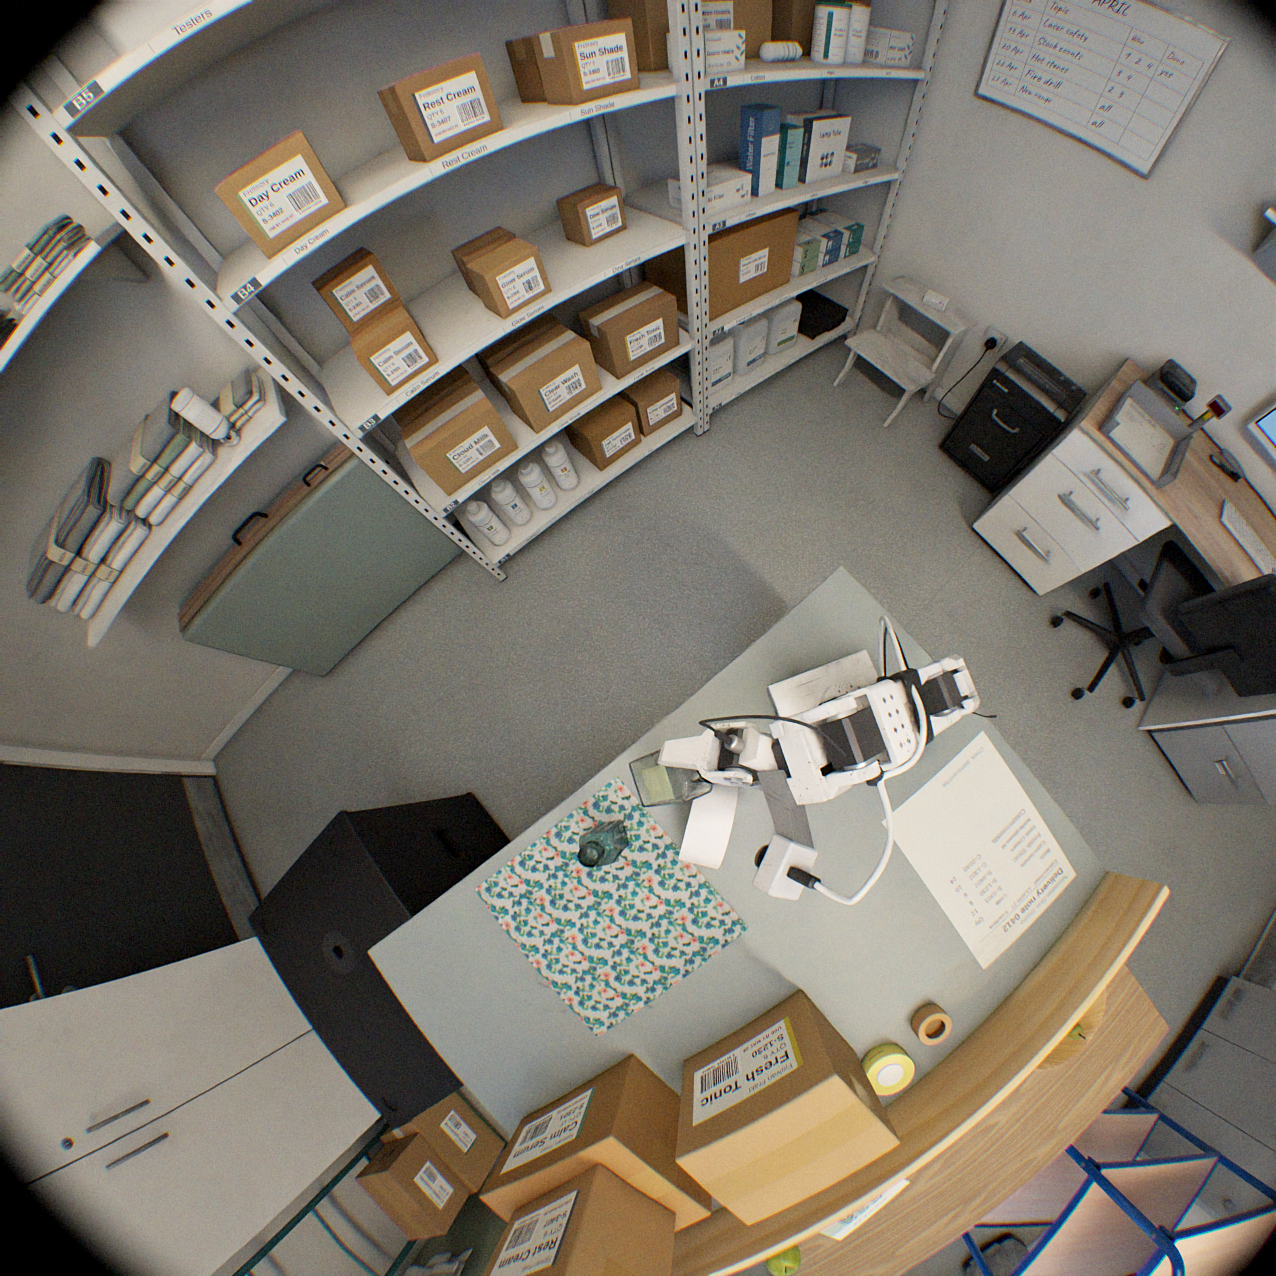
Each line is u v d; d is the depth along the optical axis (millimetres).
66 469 498
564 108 509
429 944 495
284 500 1033
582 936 492
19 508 426
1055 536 1205
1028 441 1292
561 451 1412
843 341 1933
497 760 1451
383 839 864
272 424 689
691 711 571
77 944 511
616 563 1637
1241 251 430
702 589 1581
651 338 1189
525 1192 264
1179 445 806
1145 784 1206
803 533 1619
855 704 238
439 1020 459
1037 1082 455
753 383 1715
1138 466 802
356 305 682
